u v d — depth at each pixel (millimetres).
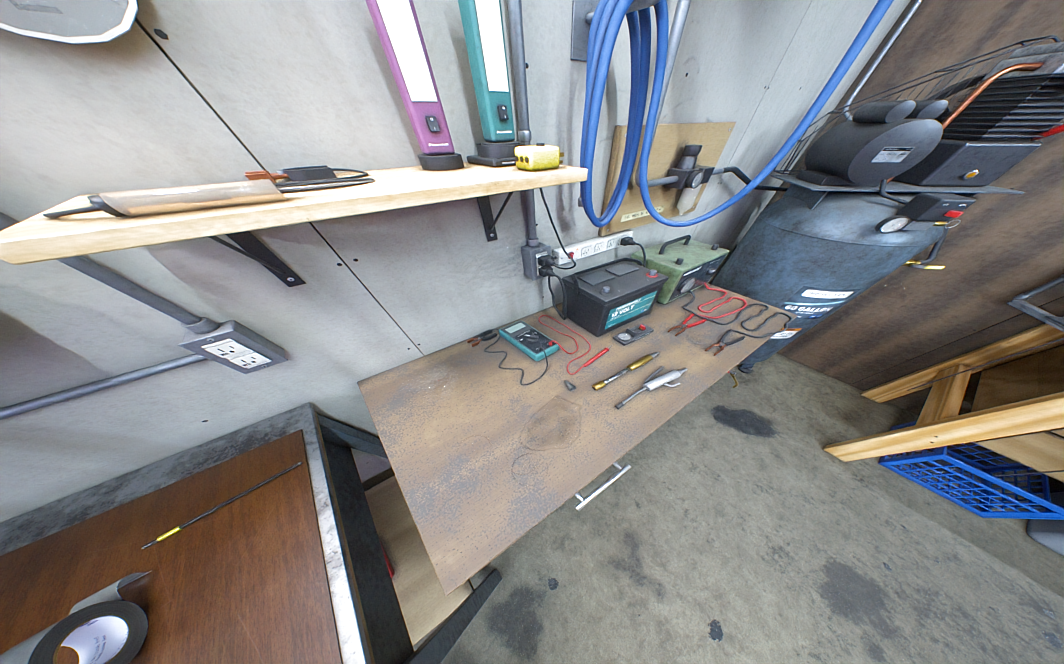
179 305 367
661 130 607
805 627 839
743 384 1596
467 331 749
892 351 1339
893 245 778
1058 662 782
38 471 412
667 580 926
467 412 576
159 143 271
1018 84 625
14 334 305
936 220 693
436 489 457
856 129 722
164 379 419
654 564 959
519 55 365
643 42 394
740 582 921
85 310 322
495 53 316
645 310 813
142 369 382
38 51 212
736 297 920
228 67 262
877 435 1075
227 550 393
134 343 369
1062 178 804
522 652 804
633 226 812
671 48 450
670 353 714
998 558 965
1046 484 997
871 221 769
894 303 1232
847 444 1173
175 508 436
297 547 395
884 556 972
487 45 307
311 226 387
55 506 441
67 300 309
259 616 341
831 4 647
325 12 271
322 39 281
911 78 887
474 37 300
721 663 785
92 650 307
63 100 230
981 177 739
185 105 264
